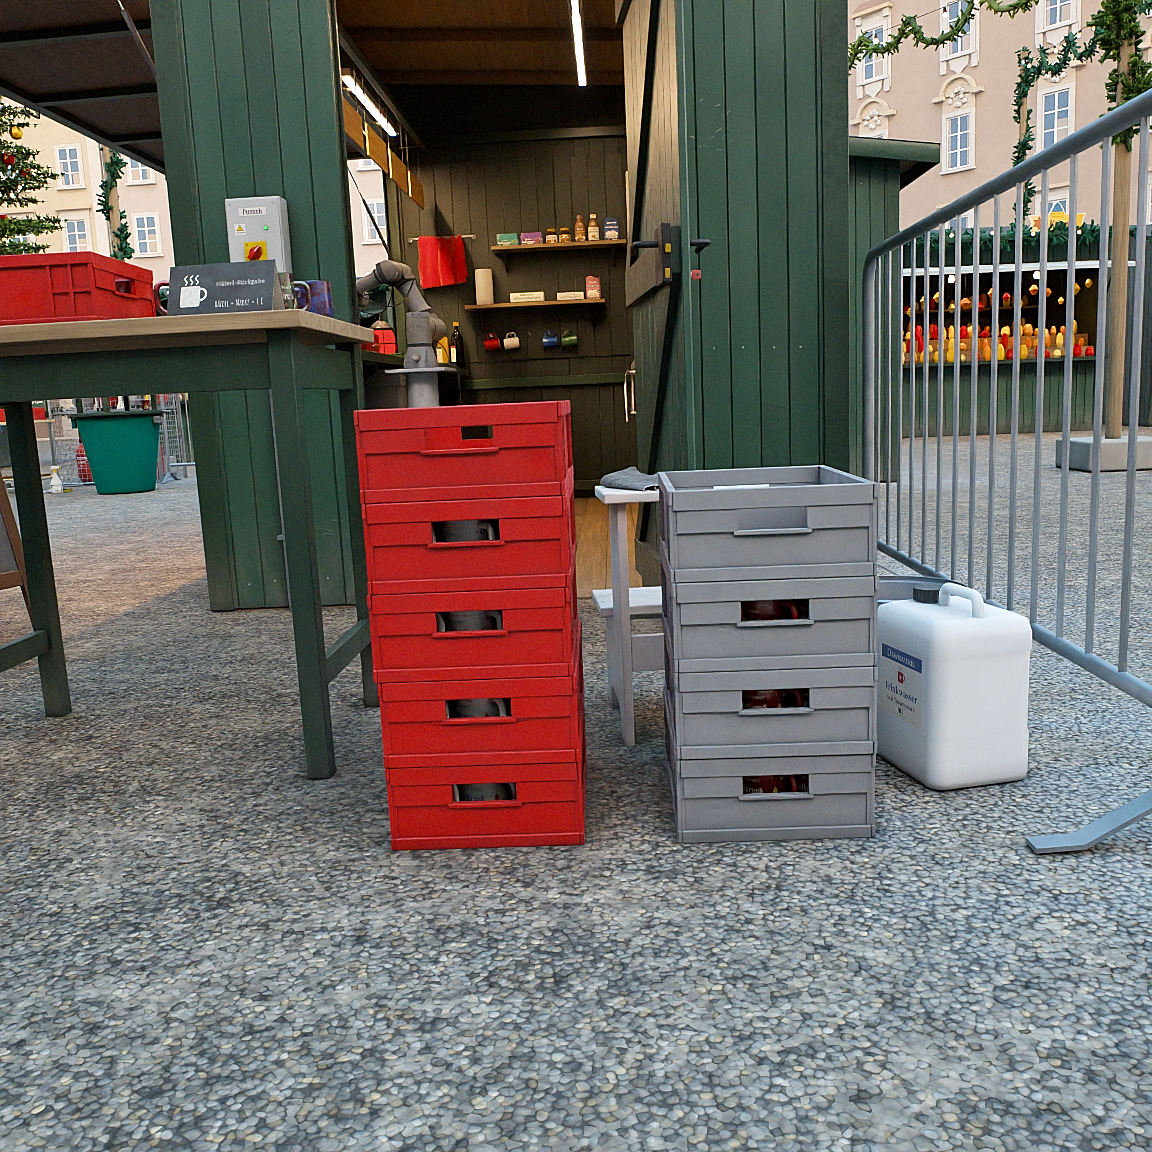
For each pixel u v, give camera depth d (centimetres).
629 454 705.8
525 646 156.4
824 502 150.2
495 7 533.3
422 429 150.8
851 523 150.8
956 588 178.7
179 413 1166.9
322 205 340.3
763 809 159.4
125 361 184.2
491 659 156.9
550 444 150.6
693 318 342.2
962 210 238.4
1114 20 711.3
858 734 156.5
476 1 525.3
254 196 340.8
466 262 686.6
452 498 152.2
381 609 155.4
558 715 157.7
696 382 345.7
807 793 158.6
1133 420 164.6
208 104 336.2
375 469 152.5
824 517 150.8
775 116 330.4
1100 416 176.9
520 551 153.8
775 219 335.8
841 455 347.4
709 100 330.2
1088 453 741.9
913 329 284.3
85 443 962.6
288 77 333.7
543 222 680.3
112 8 407.8
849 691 155.0
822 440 347.5
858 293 712.8
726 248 337.9
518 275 686.8
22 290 190.8
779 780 163.3
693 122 331.6
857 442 730.3
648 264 284.2
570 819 161.3
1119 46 717.8
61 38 425.5
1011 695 174.8
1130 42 712.3
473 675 156.7
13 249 1646.6
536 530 152.8
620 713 212.9
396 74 640.8
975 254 232.7
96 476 970.0
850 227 705.5
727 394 346.0
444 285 680.5
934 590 185.6
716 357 344.1
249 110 336.0
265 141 337.5
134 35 341.6
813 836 159.3
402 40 567.0
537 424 150.2
